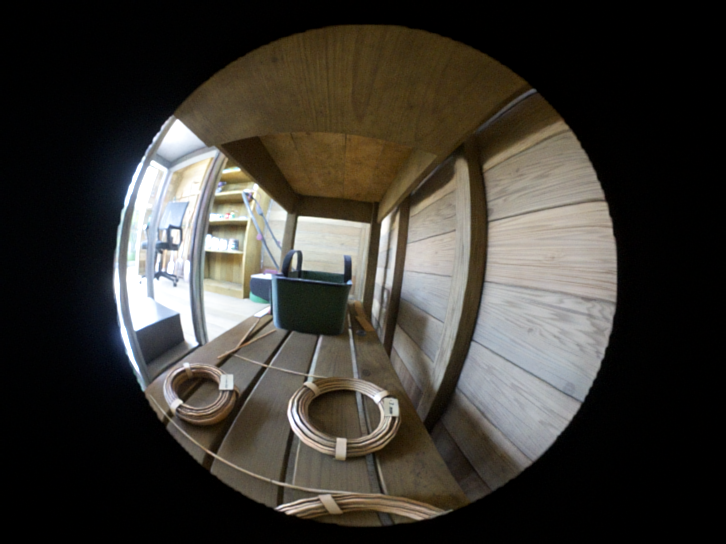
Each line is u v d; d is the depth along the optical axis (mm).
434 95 113
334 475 77
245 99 99
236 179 1400
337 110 165
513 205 179
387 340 683
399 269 667
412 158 403
